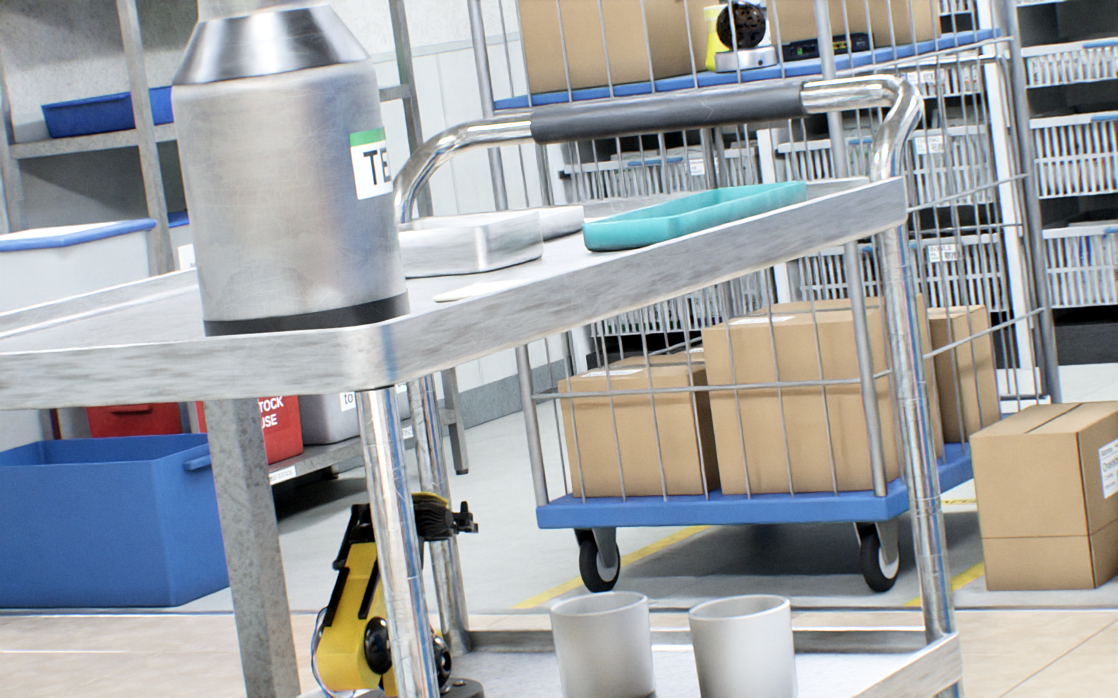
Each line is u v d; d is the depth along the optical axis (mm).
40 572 6289
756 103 2488
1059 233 7697
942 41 5566
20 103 6713
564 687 2400
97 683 5489
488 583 5926
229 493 2664
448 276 2224
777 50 5500
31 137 6737
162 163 7108
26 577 6312
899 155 2359
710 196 2418
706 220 2246
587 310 1959
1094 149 8052
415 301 2069
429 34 8050
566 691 2398
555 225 2426
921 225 8324
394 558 1788
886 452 5353
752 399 5394
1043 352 5892
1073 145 7647
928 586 2389
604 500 5577
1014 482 5187
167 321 2171
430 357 1810
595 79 5501
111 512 6159
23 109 6720
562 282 1936
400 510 1785
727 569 5744
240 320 1869
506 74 8350
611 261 1987
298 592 6102
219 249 1869
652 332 8387
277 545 2685
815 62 5257
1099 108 7997
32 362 1902
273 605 2676
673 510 5462
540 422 8035
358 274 1868
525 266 2220
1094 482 5166
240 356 1814
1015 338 7827
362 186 1870
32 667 5714
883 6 5559
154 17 7111
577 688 2386
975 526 5833
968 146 5615
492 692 2487
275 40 1851
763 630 2287
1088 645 4759
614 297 1988
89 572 6218
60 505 6229
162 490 6096
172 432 6587
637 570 5853
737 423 5418
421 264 2234
